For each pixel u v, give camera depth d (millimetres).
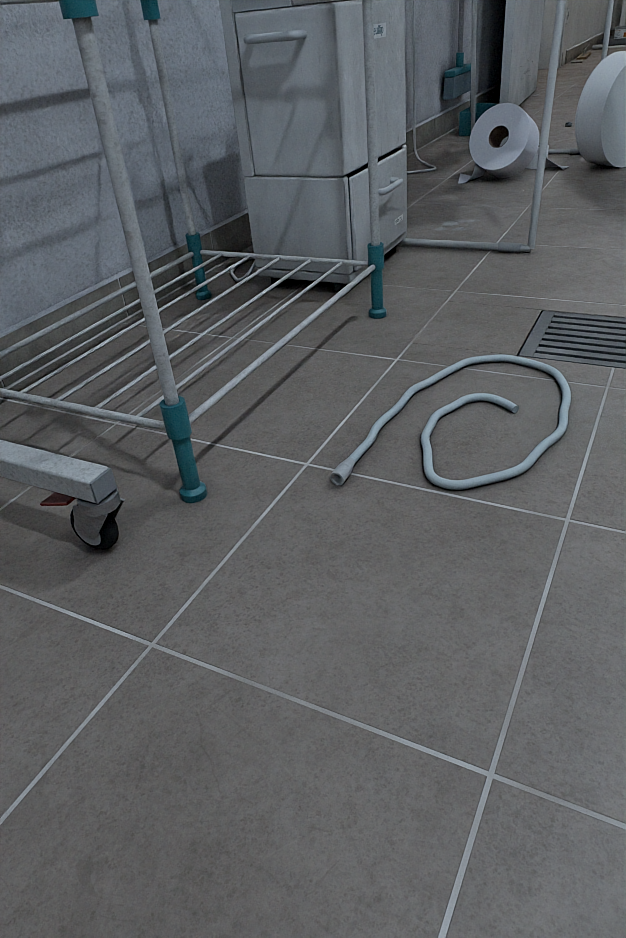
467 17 2832
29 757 544
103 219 1259
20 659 632
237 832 480
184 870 461
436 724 537
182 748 539
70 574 725
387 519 756
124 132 1263
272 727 548
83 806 506
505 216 1727
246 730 548
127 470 887
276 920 431
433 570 682
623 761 498
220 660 610
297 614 648
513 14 2831
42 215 1137
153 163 1347
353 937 419
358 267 1333
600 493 761
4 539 787
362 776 506
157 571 717
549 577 661
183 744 542
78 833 489
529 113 3108
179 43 1346
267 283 1457
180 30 1342
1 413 1055
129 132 1274
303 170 1243
